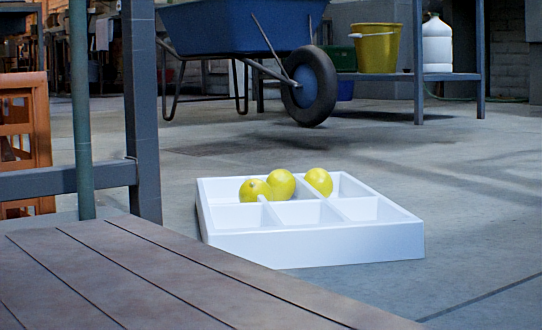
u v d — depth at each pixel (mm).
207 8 3037
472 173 1693
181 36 3324
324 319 471
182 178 1724
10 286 546
